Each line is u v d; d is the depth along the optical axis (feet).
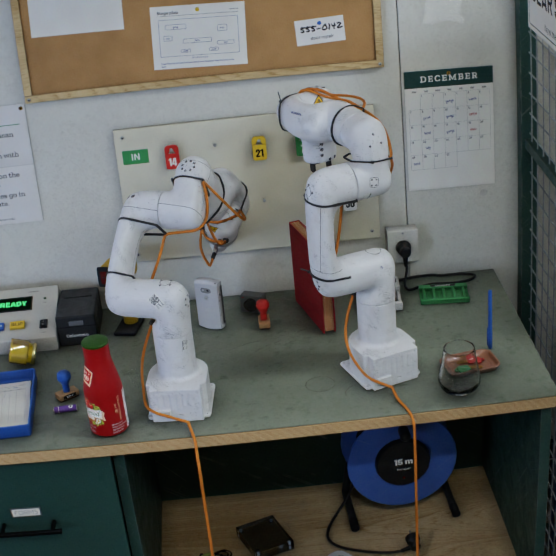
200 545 9.751
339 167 7.631
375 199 9.349
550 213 9.568
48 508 8.042
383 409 7.940
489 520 9.742
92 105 8.876
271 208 9.314
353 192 7.624
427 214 9.487
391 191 9.376
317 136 7.872
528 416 8.484
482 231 9.590
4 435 7.909
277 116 8.240
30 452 7.785
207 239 8.900
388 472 9.592
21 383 8.550
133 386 8.457
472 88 9.042
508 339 8.651
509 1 8.769
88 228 9.309
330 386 8.262
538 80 9.062
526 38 8.738
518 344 8.573
